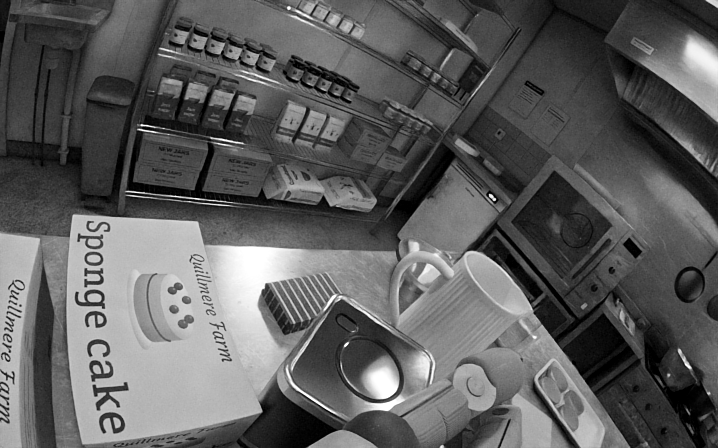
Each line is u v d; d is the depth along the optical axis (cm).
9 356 10.3
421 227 252.6
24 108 96.8
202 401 17.6
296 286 42.3
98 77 108.0
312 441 19.6
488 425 9.2
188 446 18.6
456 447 13.1
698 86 92.9
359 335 24.2
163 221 26.8
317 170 241.0
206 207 177.4
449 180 236.9
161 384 16.7
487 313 31.7
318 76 148.9
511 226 192.3
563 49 224.5
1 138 93.8
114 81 112.9
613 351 182.4
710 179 138.1
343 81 157.2
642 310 175.1
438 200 242.9
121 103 106.5
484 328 32.4
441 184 241.8
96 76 115.1
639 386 122.2
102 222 22.3
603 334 194.7
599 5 165.2
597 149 207.7
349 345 22.8
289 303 39.3
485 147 279.9
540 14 224.6
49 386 16.2
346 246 227.1
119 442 12.4
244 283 40.5
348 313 25.3
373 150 211.3
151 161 133.7
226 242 166.9
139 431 13.5
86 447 11.0
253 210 200.3
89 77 112.9
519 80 256.1
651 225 175.8
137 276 21.3
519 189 240.6
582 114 216.1
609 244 147.8
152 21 114.6
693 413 112.1
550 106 235.3
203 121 137.0
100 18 84.7
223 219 178.6
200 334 21.3
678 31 95.8
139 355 17.1
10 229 85.1
